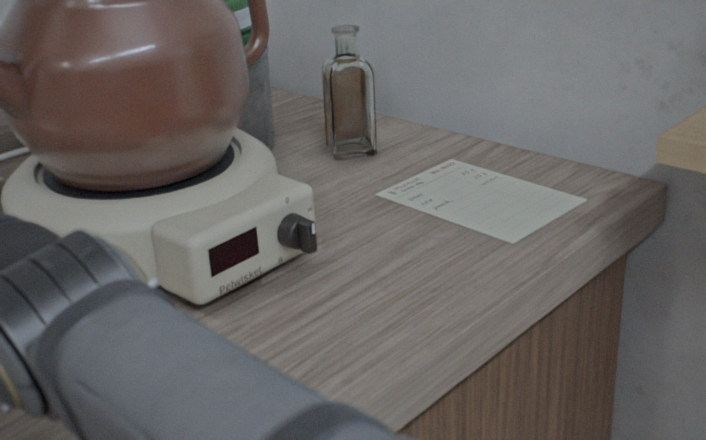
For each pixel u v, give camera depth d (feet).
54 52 2.014
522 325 2.212
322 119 3.299
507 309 2.136
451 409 2.268
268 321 2.087
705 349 2.867
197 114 2.124
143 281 1.292
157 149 2.117
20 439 1.753
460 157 2.914
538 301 2.243
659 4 2.579
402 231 2.463
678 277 2.841
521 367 2.495
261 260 2.194
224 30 2.171
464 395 2.299
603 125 2.828
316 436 0.819
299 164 2.925
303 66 3.631
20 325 1.174
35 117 2.085
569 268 2.324
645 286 2.931
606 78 2.766
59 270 1.225
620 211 2.510
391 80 3.345
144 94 2.043
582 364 2.794
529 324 2.238
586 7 2.729
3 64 2.037
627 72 2.714
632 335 3.030
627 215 2.506
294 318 2.093
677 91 2.633
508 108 3.042
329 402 0.871
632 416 3.149
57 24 2.025
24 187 2.262
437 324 2.042
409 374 1.892
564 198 2.593
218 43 2.141
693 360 2.910
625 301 3.002
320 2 3.447
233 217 2.117
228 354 0.989
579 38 2.780
